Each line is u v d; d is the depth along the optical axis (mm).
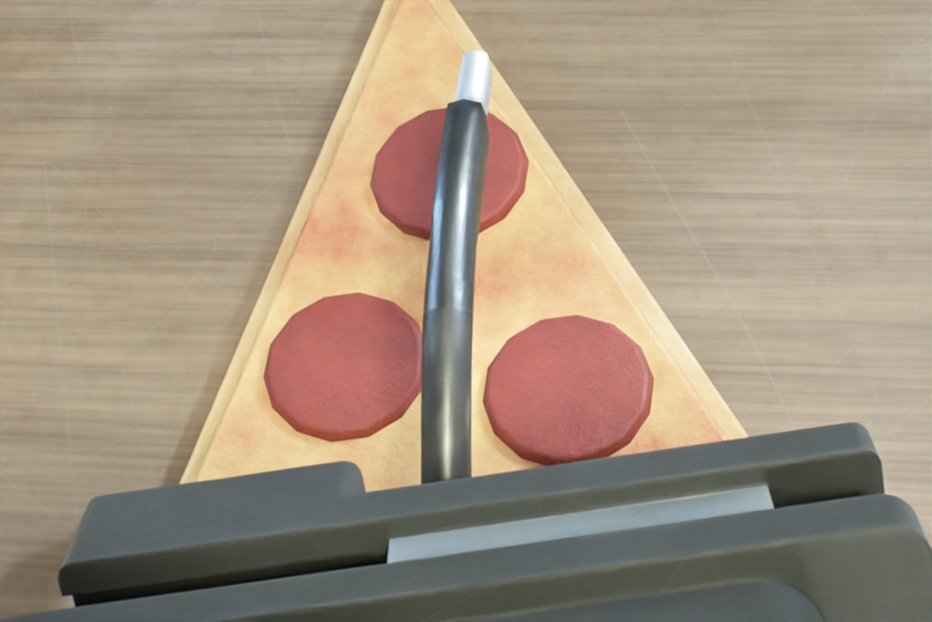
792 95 345
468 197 262
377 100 347
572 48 356
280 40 367
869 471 201
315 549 205
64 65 371
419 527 204
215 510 212
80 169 358
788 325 323
